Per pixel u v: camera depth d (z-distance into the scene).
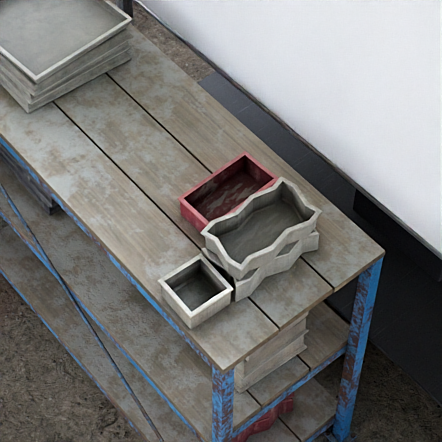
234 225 2.653
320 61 2.738
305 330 2.978
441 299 3.469
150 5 3.271
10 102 3.015
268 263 2.636
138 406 3.168
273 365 2.981
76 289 3.141
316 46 2.719
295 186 2.678
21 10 3.101
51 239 3.246
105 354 3.170
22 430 3.451
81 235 3.255
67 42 3.025
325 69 2.739
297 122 2.966
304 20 2.703
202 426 2.887
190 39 3.189
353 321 2.956
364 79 2.635
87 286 3.147
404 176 2.711
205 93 3.037
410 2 2.369
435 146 2.555
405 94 2.543
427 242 2.819
